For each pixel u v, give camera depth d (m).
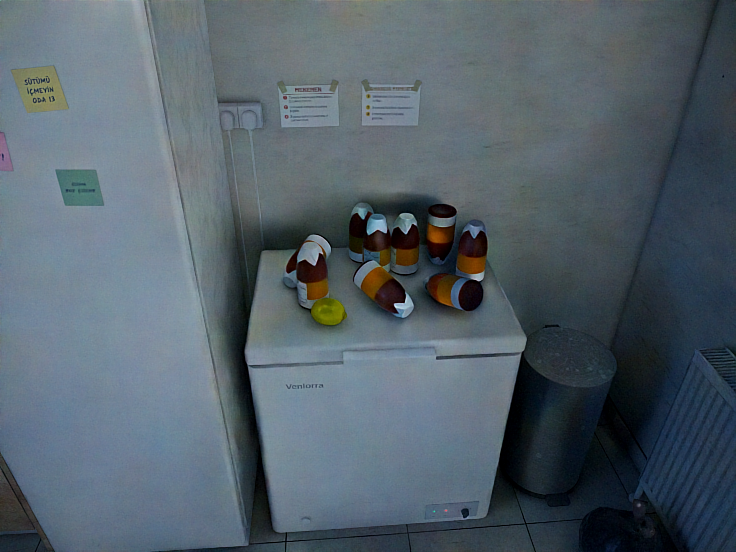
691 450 1.613
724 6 1.572
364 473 1.706
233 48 1.561
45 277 1.170
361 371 1.474
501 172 1.840
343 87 1.646
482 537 1.879
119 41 0.935
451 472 1.740
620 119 1.773
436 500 1.814
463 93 1.686
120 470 1.518
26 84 0.957
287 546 1.844
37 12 0.899
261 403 1.508
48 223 1.104
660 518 1.769
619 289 2.153
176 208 1.115
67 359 1.294
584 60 1.661
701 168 1.706
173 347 1.301
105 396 1.366
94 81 0.966
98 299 1.211
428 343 1.439
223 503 1.633
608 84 1.708
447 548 1.844
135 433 1.445
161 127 1.026
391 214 1.890
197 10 1.347
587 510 1.969
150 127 1.019
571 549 1.843
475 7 1.556
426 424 1.609
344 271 1.722
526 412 1.866
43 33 0.917
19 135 1.005
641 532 1.520
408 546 1.849
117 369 1.323
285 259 1.780
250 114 1.598
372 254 1.651
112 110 0.996
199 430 1.458
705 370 1.532
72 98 0.978
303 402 1.518
